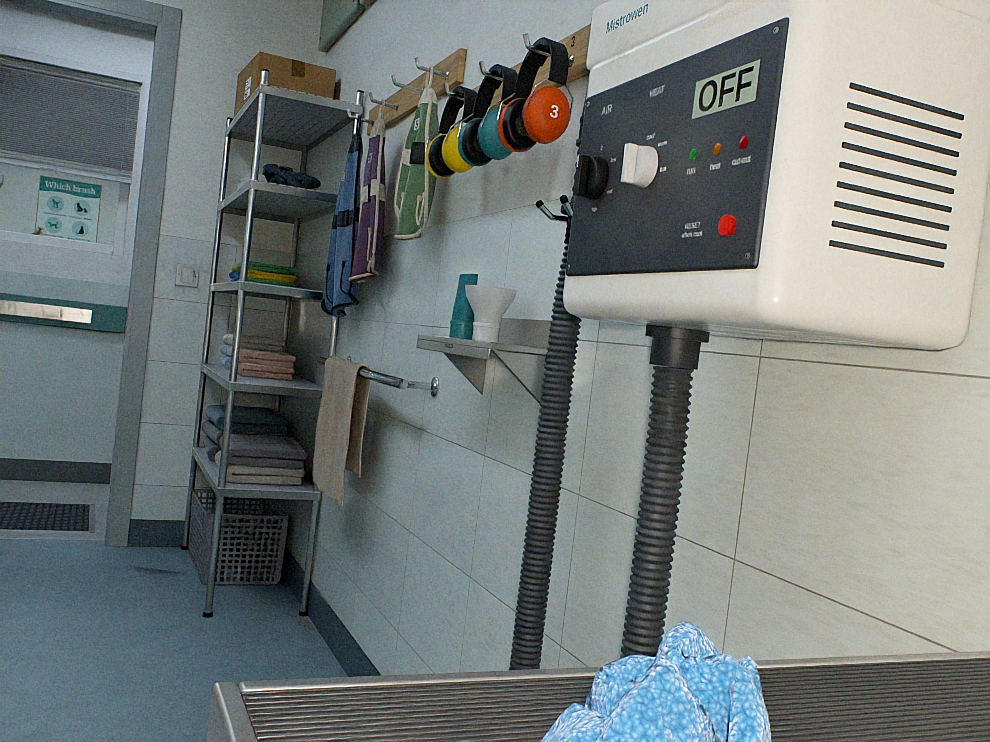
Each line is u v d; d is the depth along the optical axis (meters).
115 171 4.734
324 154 3.538
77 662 2.464
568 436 1.544
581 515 1.480
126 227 4.800
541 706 0.467
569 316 1.369
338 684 0.464
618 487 1.386
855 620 0.946
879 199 0.769
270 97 3.037
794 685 0.543
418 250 2.372
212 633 2.804
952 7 0.785
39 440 4.718
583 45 1.586
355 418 2.545
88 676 2.382
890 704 0.529
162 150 3.609
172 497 3.735
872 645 0.923
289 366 3.258
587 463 1.478
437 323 2.189
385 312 2.593
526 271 1.757
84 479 4.812
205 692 2.367
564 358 1.371
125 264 4.813
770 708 0.501
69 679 2.350
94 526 3.933
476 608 1.827
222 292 3.725
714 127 0.818
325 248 3.371
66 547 3.561
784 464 1.063
